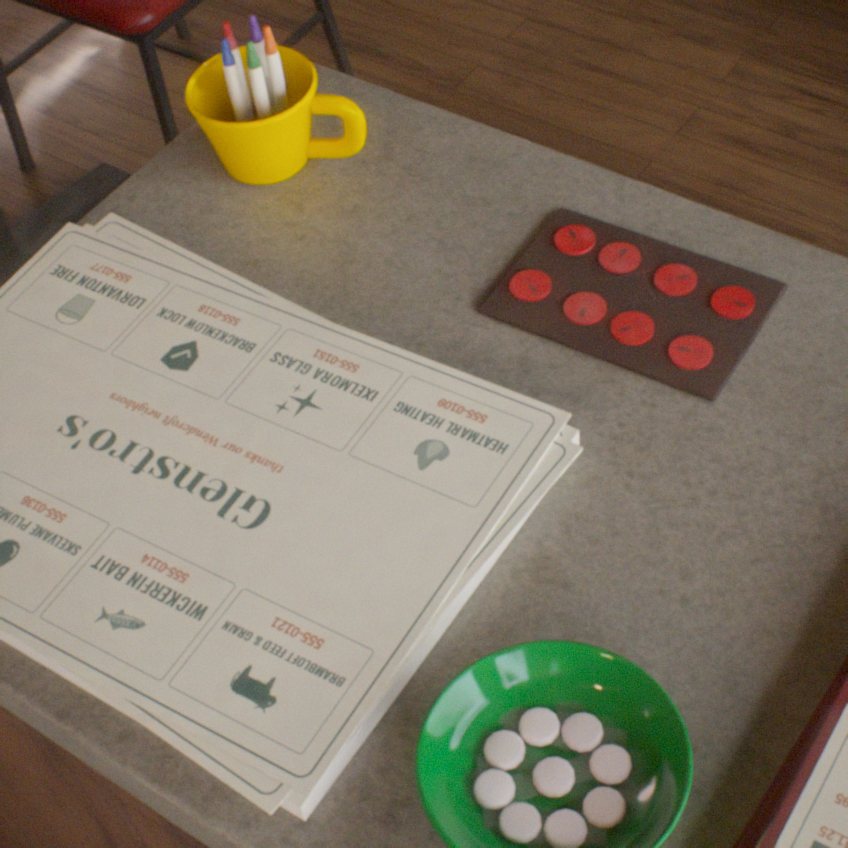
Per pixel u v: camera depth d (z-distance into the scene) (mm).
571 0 2823
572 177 936
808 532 748
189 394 824
